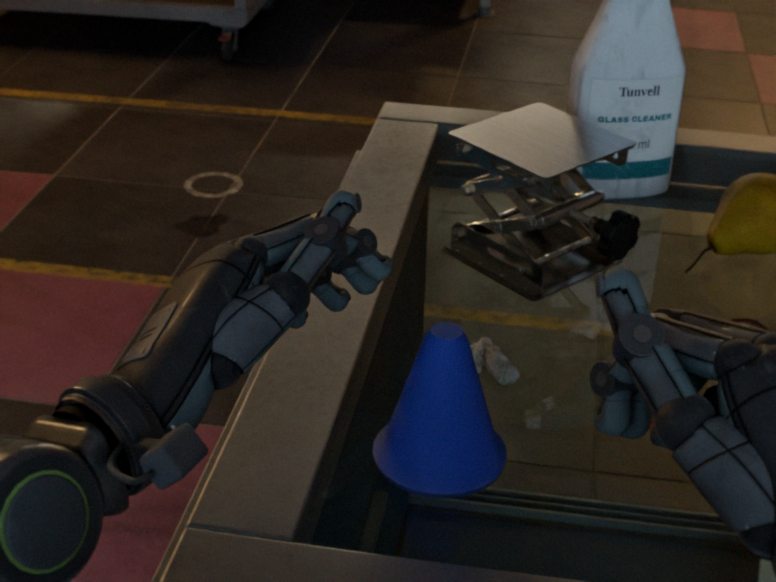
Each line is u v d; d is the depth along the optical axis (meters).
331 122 3.581
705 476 0.482
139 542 1.997
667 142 0.983
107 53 4.078
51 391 2.366
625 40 0.932
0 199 3.098
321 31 4.315
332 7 4.566
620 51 0.935
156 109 3.647
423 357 0.656
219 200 3.115
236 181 3.215
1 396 2.348
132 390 0.598
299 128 3.537
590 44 0.944
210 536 0.637
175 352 0.613
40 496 0.534
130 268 2.798
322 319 0.829
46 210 3.048
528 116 0.899
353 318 0.831
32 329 2.560
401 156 1.068
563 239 0.934
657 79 0.947
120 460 0.585
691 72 4.034
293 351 0.794
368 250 0.711
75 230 2.956
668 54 0.943
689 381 0.499
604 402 0.556
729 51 4.236
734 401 0.484
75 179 3.209
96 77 3.877
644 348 0.502
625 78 0.942
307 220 0.688
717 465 0.477
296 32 4.300
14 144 3.404
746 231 0.890
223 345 0.622
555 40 4.285
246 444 0.707
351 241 0.704
